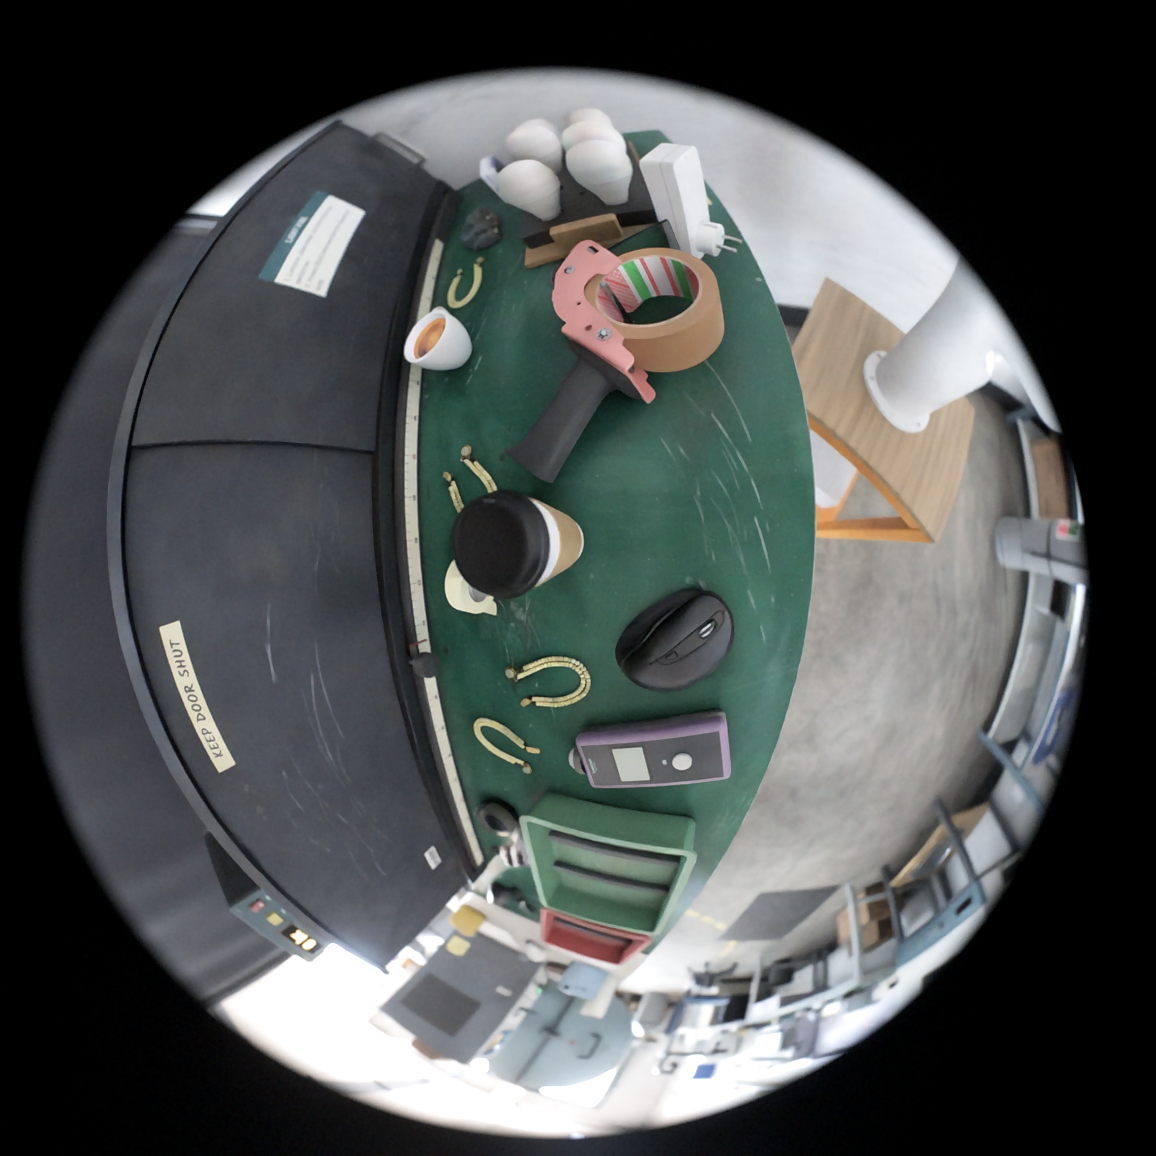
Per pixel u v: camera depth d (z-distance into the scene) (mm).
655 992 1728
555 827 273
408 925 272
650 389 195
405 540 313
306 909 145
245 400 123
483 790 394
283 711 195
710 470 200
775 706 209
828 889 739
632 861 305
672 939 1307
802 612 189
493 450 274
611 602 257
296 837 175
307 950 130
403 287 213
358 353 207
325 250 104
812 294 348
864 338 158
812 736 795
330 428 209
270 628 189
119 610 53
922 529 200
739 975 1108
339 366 194
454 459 295
